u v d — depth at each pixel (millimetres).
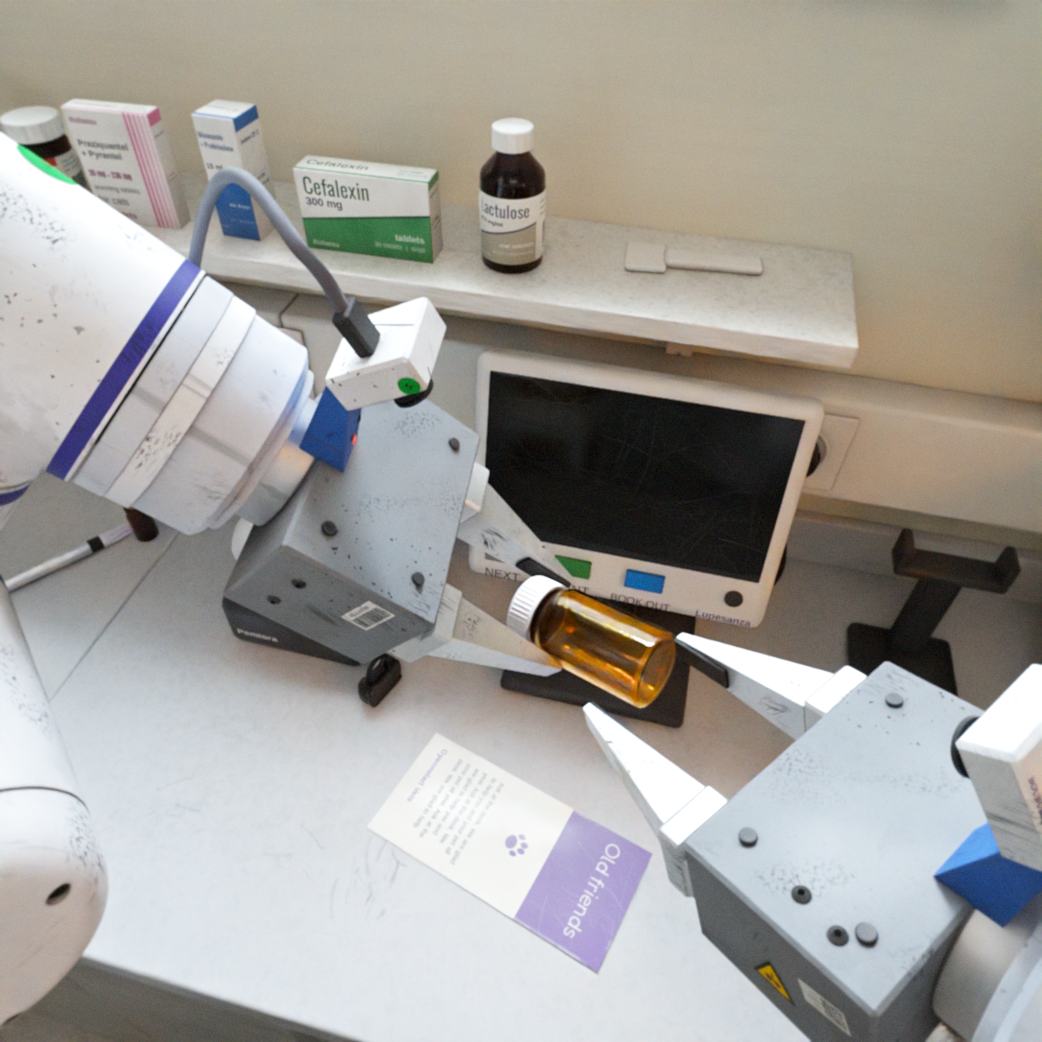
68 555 828
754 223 636
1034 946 210
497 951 582
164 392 280
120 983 806
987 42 518
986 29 513
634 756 323
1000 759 182
